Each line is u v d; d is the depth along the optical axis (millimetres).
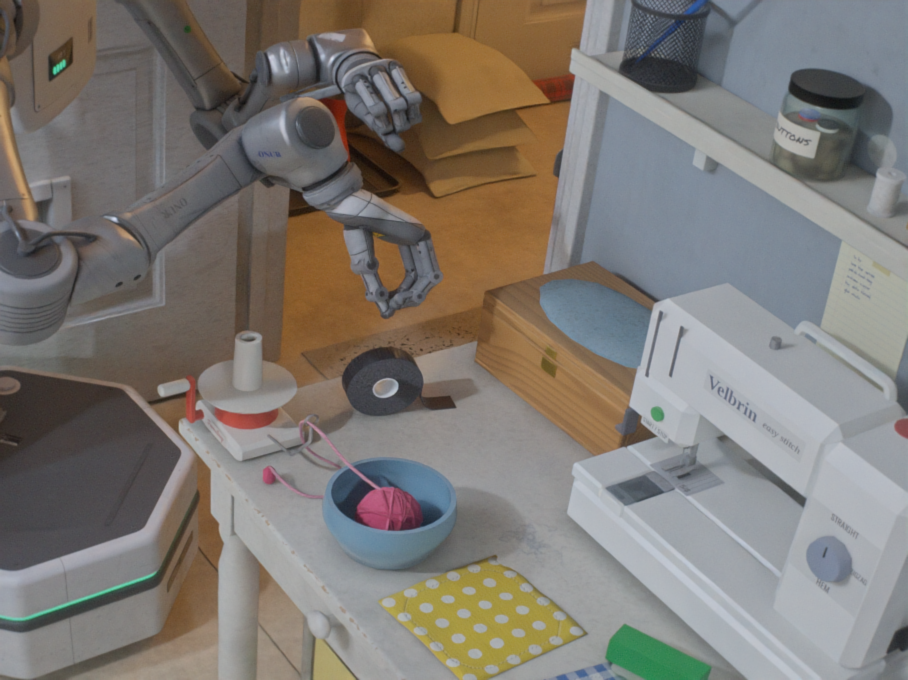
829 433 1312
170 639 2430
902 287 1520
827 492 1299
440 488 1576
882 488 1251
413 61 3725
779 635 1389
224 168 1632
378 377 1723
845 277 1585
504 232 3628
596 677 1435
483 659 1445
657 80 1623
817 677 1347
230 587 1842
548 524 1622
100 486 2348
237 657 1917
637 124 1804
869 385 1367
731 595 1431
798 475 1348
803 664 1360
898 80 1450
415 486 1597
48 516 2278
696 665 1415
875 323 1566
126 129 2564
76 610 2248
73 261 1460
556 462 1713
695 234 1772
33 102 1861
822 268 1613
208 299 2869
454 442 1729
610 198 1886
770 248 1672
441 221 3647
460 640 1463
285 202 2887
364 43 1939
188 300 2845
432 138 3701
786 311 1678
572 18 4213
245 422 1677
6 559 2189
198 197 1601
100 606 2275
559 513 1639
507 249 3562
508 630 1476
